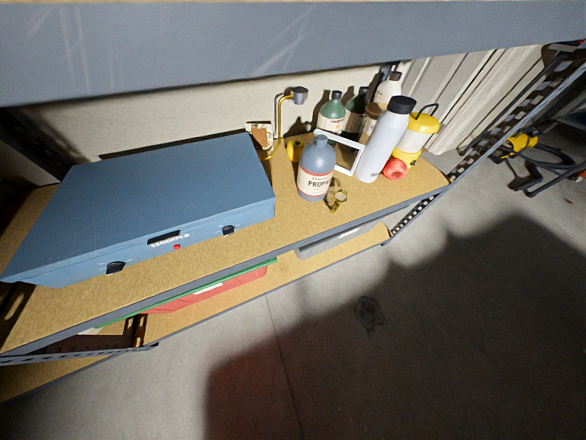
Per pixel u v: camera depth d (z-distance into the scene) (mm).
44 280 328
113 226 355
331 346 693
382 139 462
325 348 689
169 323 661
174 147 535
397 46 165
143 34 102
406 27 156
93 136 528
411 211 778
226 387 620
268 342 700
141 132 568
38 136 463
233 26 114
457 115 1302
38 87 102
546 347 695
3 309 346
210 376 637
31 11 84
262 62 134
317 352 682
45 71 99
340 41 144
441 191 604
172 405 592
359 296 808
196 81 128
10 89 99
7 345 310
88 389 615
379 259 921
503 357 676
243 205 392
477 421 574
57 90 106
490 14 178
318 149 417
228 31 115
